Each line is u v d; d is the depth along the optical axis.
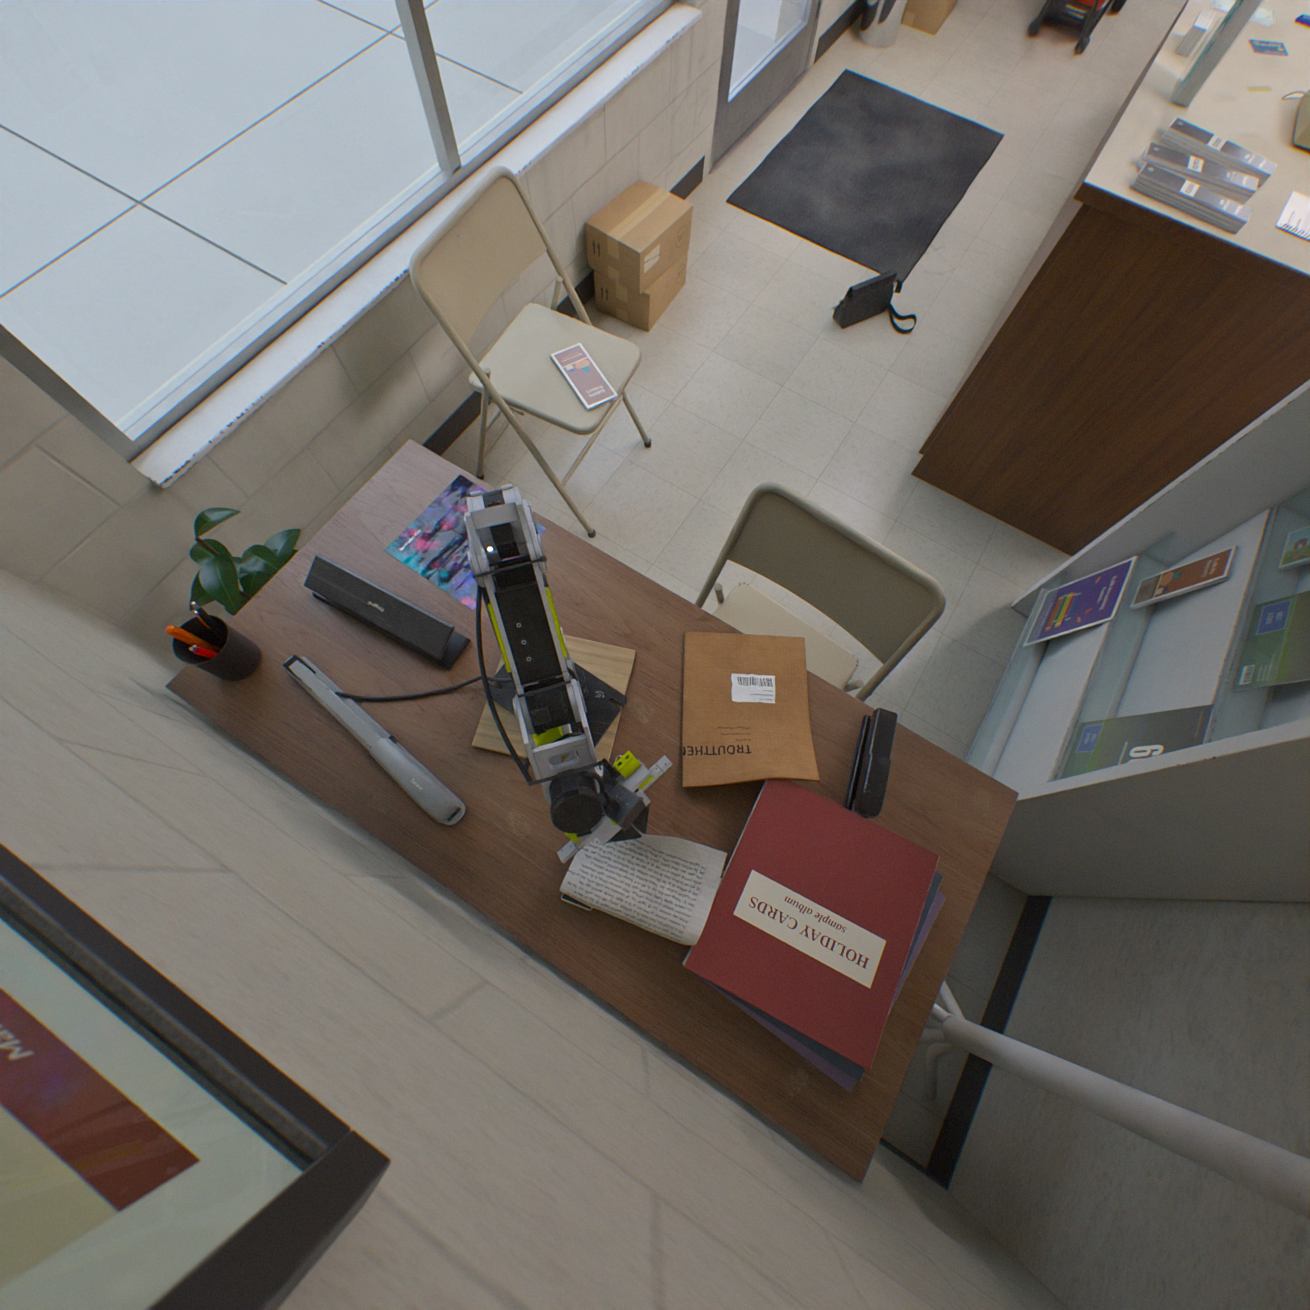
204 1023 0.259
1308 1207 0.513
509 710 1.011
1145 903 1.295
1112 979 1.264
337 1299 0.206
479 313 1.518
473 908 0.969
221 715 0.995
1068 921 1.482
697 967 0.850
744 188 2.653
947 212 2.659
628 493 2.083
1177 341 1.422
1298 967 0.949
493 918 0.908
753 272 2.483
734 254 2.515
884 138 2.820
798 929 0.873
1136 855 1.166
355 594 1.014
